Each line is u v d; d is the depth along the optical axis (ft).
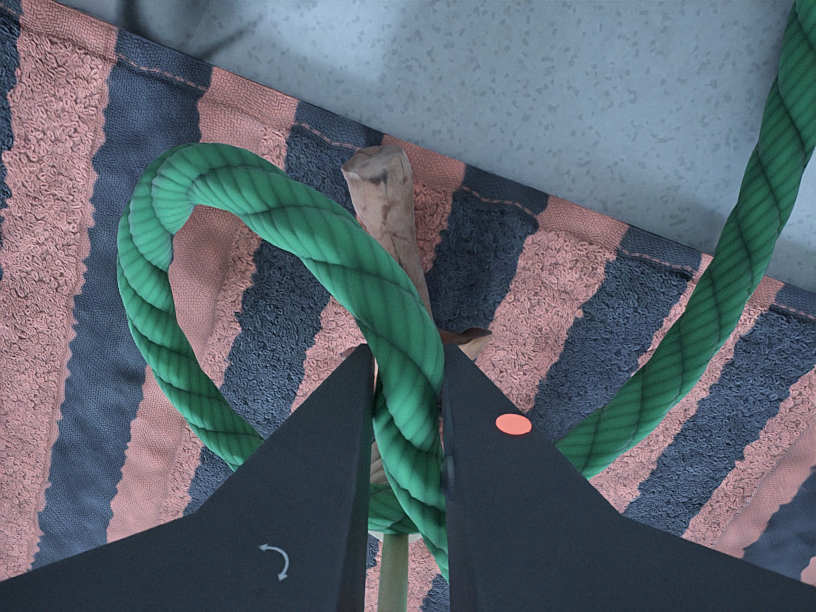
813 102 0.382
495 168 0.451
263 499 0.196
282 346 0.506
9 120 0.437
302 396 0.526
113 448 0.558
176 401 0.460
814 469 0.536
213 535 0.180
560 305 0.480
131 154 0.443
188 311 0.496
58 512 0.593
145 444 0.555
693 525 0.568
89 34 0.410
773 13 0.402
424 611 0.630
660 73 0.419
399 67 0.424
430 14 0.410
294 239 0.280
